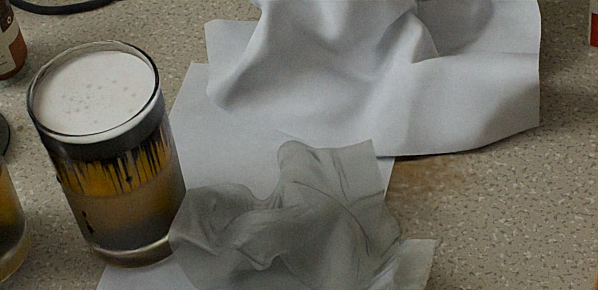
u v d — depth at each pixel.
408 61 0.933
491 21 0.975
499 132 0.908
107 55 0.830
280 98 0.959
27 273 0.889
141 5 1.053
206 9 1.041
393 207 0.889
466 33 0.978
